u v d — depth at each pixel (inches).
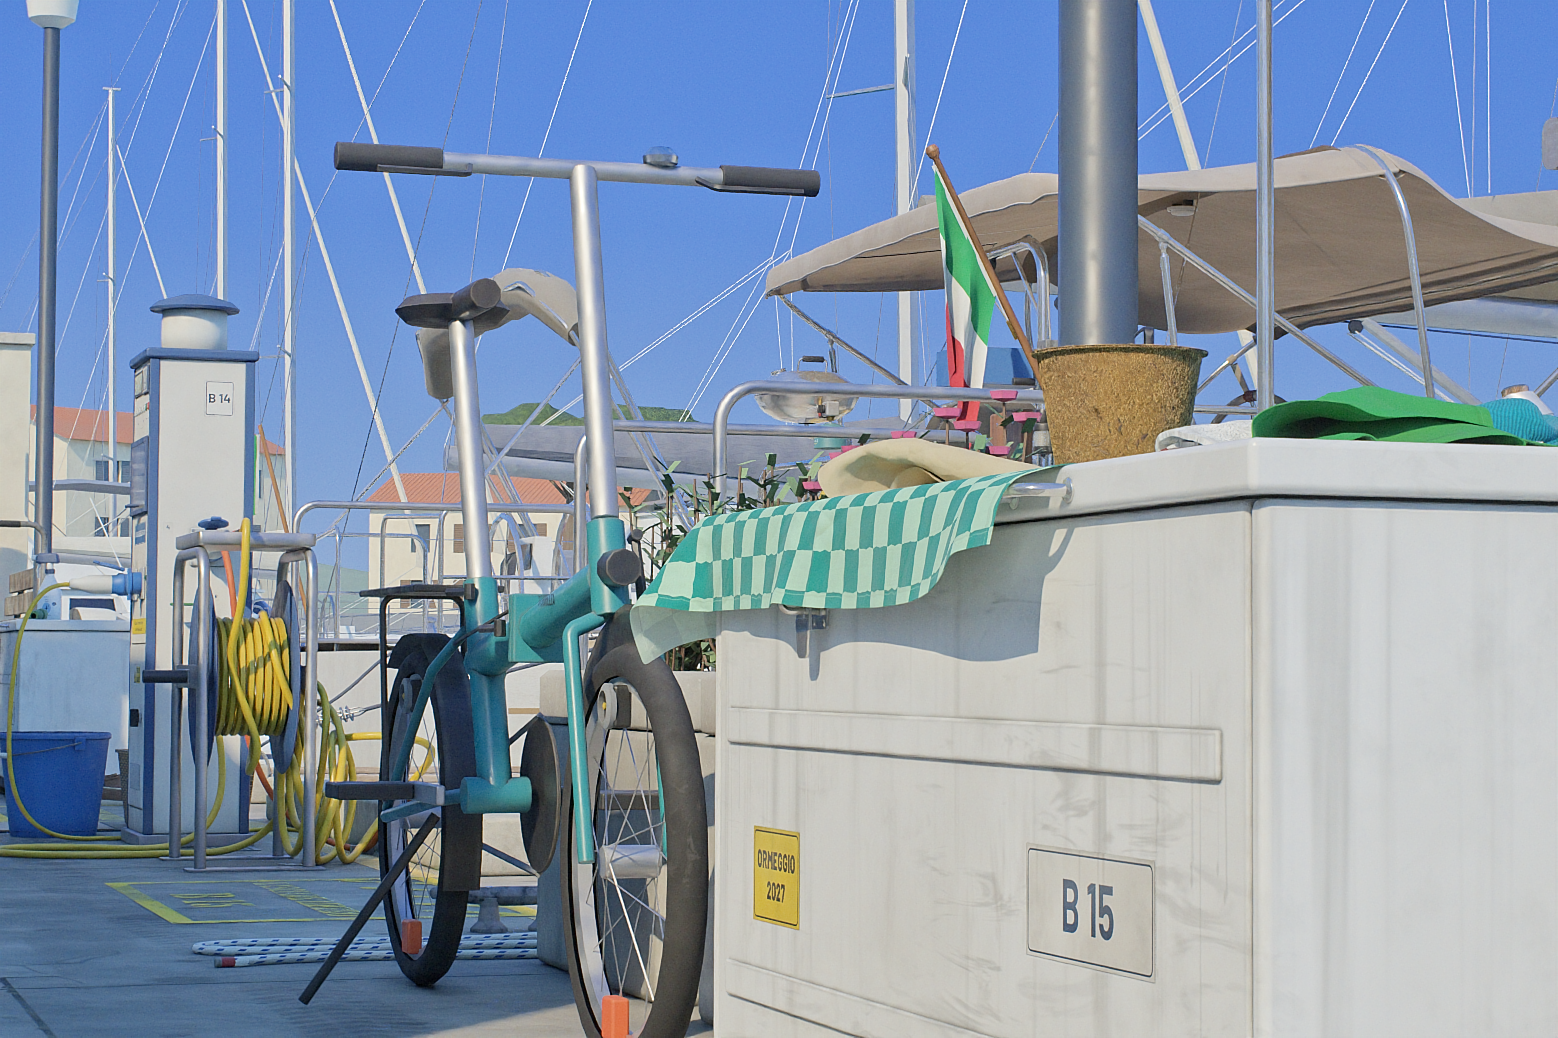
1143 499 75.24
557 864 170.01
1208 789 72.57
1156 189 337.42
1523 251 383.21
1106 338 118.93
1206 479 71.96
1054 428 88.19
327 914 206.83
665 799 117.92
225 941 181.63
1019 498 82.38
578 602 131.09
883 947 92.67
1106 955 77.68
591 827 124.97
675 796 117.58
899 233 370.89
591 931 130.84
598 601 128.15
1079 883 79.32
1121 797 77.08
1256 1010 70.07
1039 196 335.35
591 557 128.91
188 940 187.53
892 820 92.18
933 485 88.38
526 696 520.58
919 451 101.48
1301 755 70.39
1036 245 348.02
